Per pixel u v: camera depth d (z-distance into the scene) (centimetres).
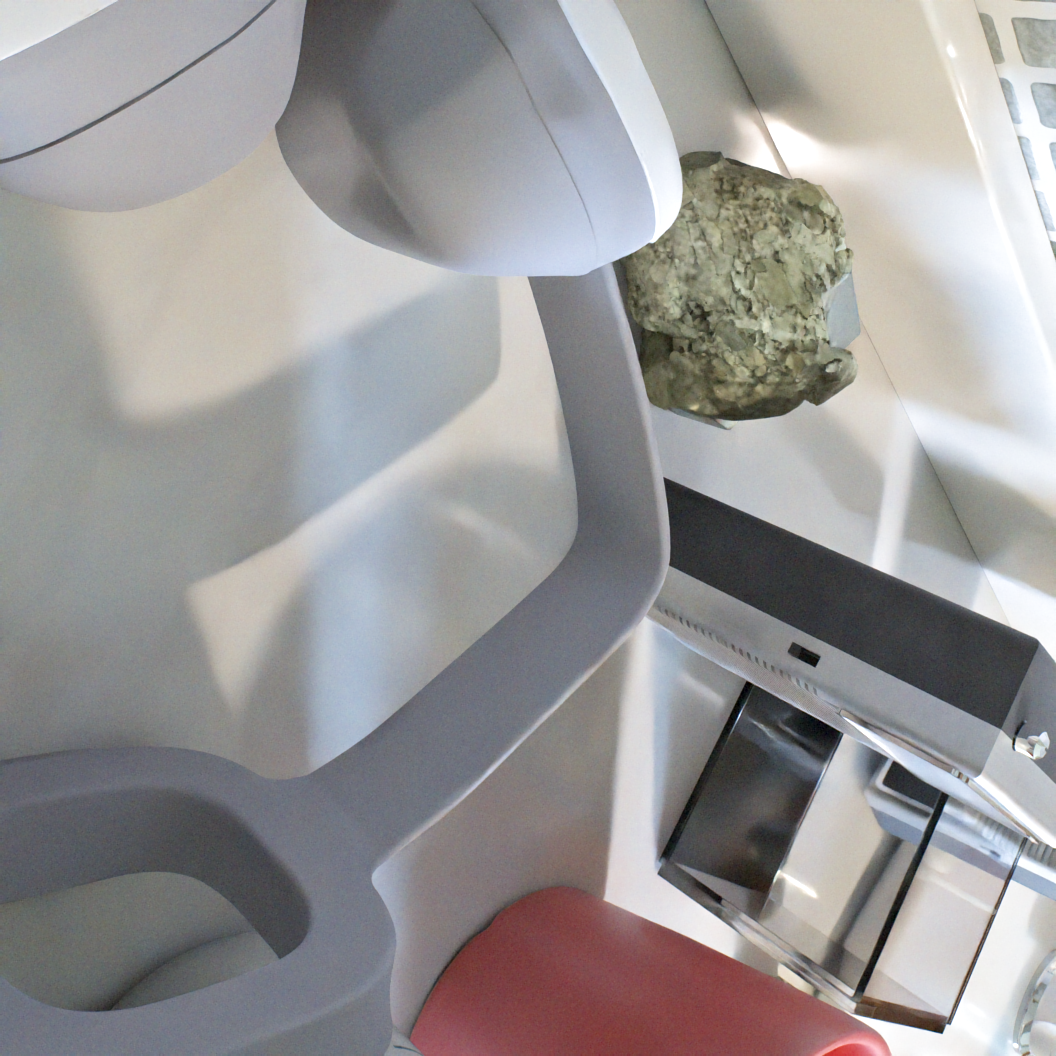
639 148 21.8
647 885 40.1
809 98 34.0
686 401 33.5
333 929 21.0
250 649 27.3
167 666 25.9
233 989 19.0
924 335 40.4
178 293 24.4
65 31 14.6
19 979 24.9
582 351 27.5
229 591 26.6
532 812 35.2
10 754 23.8
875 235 37.4
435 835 32.6
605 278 25.5
